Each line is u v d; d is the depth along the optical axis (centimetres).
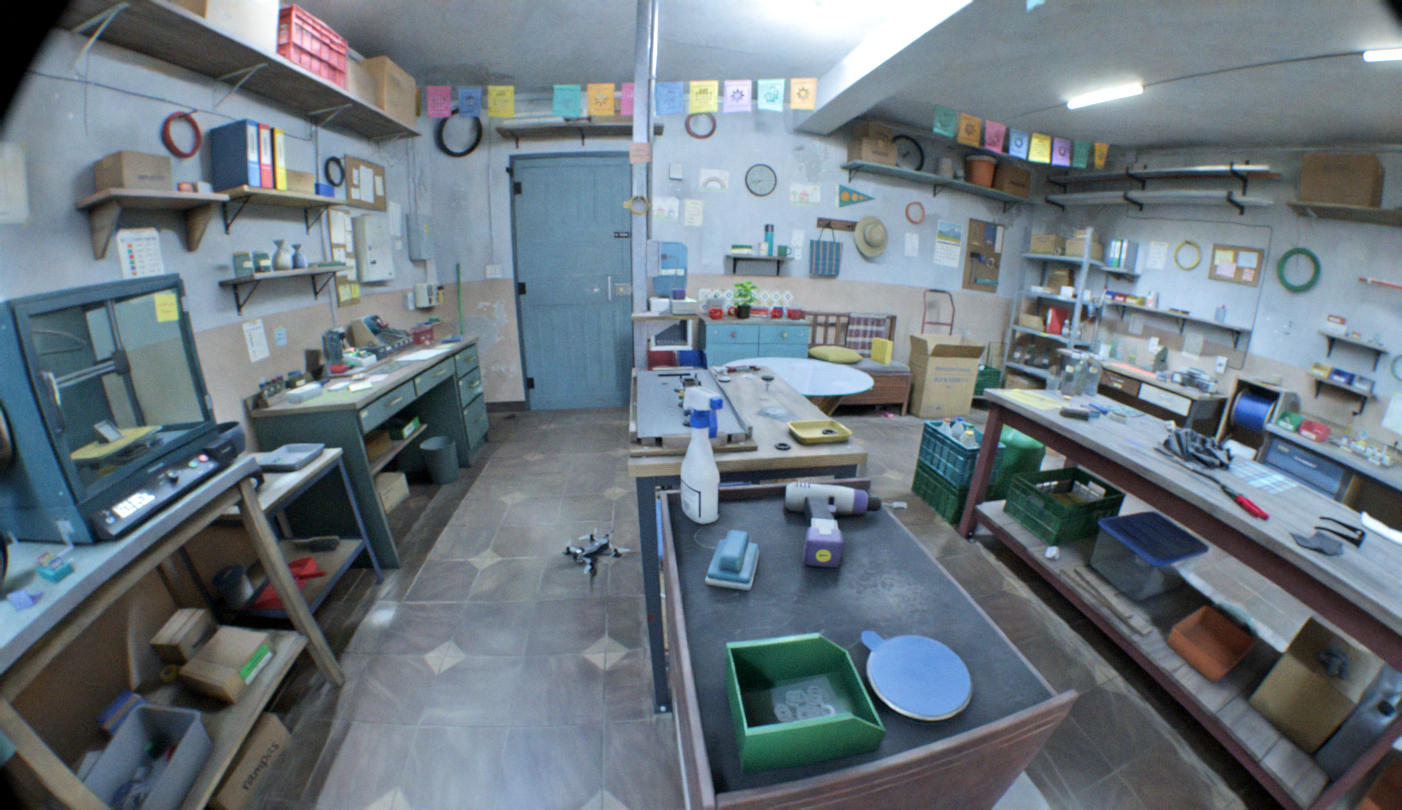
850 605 57.5
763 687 44.8
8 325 25.9
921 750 35.3
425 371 205.1
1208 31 100.3
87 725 48.7
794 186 343.9
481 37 183.6
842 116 280.8
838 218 361.0
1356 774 41.0
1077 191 329.9
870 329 394.2
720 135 317.9
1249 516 82.8
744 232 352.6
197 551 102.9
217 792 61.8
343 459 149.4
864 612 56.2
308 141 148.2
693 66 249.2
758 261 364.2
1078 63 168.5
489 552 190.3
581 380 376.5
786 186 343.1
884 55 184.2
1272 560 75.0
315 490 151.0
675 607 53.7
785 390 147.4
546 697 124.2
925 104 280.5
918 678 44.5
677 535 72.1
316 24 105.3
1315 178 126.7
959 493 217.5
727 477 99.0
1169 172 225.7
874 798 36.6
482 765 99.9
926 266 391.8
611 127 284.2
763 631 53.1
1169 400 231.6
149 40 51.4
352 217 195.5
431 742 103.0
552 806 92.6
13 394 29.5
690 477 73.3
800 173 340.6
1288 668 73.2
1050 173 355.6
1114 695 117.5
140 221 73.5
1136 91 170.6
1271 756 65.9
